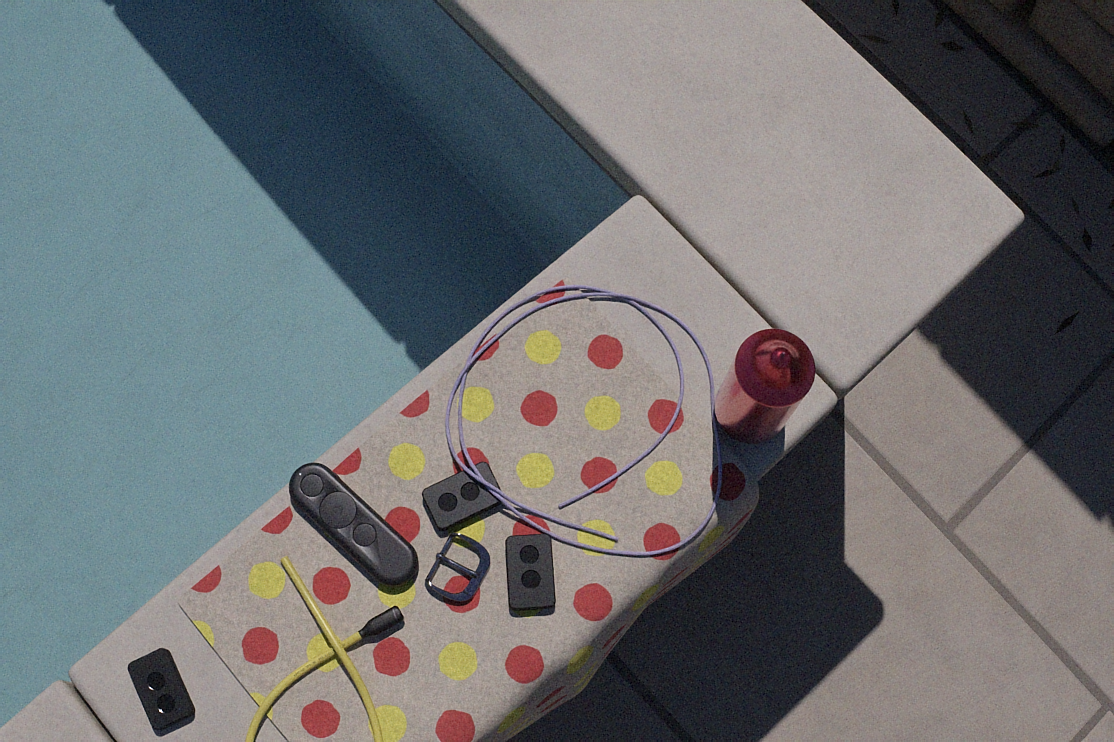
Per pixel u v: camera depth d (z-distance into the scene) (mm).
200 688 967
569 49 1151
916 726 1482
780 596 1526
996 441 1594
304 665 967
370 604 990
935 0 1805
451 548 1006
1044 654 1512
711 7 1170
